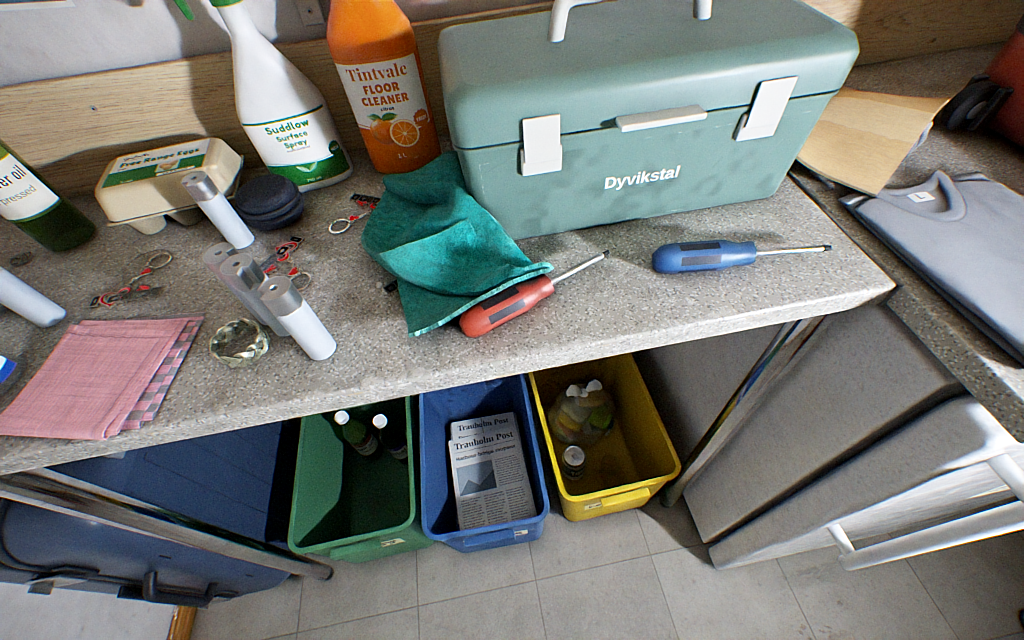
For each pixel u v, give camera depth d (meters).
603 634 0.999
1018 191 0.483
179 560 0.753
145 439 0.394
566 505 1.008
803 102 0.408
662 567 1.071
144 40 0.510
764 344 0.667
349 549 0.901
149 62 0.528
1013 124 0.507
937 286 0.403
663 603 1.026
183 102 0.556
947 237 0.435
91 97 0.534
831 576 1.033
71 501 0.512
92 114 0.549
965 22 0.659
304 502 0.980
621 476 1.207
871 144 0.491
